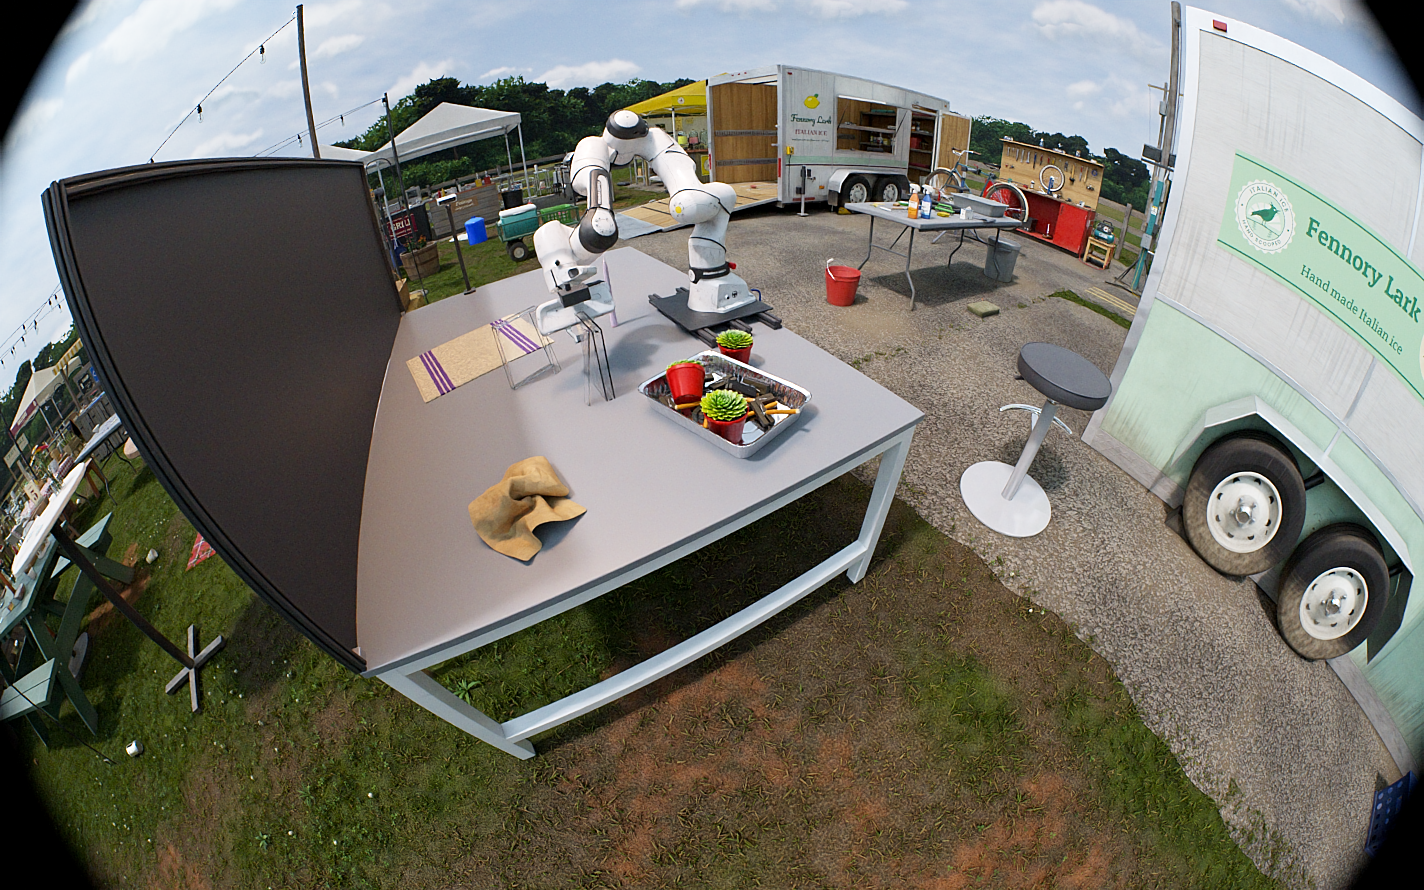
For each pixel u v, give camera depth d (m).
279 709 0.857
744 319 1.363
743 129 6.830
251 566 0.316
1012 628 1.182
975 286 3.735
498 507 0.685
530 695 1.102
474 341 1.354
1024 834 0.665
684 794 0.893
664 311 1.349
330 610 0.481
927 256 4.487
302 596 0.420
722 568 1.464
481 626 0.571
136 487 1.691
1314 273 0.508
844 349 2.666
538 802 0.846
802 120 5.208
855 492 1.730
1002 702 0.999
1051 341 2.840
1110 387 1.130
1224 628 0.909
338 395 0.794
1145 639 1.016
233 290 0.387
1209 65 0.526
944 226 2.742
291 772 0.694
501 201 10.514
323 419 0.684
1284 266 0.642
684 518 0.742
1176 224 1.064
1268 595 0.908
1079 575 1.294
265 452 0.437
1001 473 1.744
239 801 0.503
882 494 1.109
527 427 0.959
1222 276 0.949
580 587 0.640
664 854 0.760
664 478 0.819
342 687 0.992
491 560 0.670
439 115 6.522
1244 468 0.950
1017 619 1.210
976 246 5.128
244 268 0.420
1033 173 5.771
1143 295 1.347
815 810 0.843
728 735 1.023
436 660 0.566
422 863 0.623
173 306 0.236
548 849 0.742
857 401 0.995
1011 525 1.513
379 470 0.852
